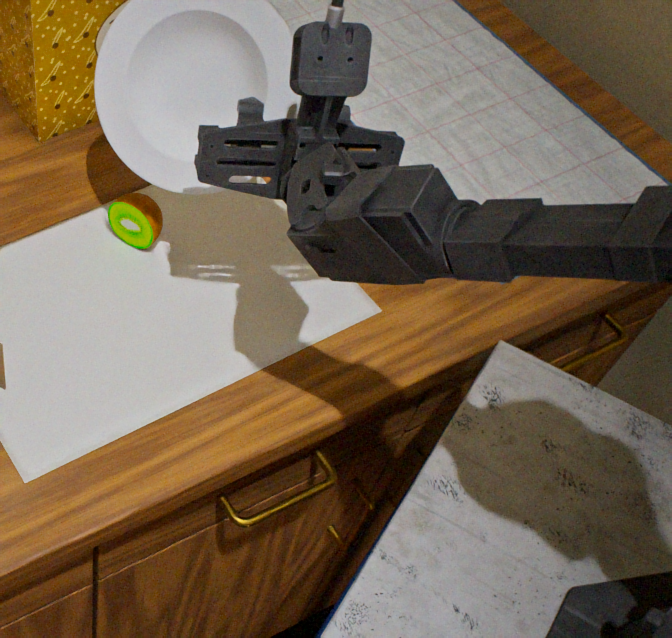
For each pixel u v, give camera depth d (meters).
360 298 0.920
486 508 0.769
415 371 0.874
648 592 0.721
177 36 0.816
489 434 0.807
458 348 0.888
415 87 1.085
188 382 0.867
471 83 1.089
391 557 0.747
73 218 0.978
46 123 1.021
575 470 0.788
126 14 0.805
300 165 0.663
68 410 0.851
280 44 0.768
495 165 1.017
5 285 0.930
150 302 0.918
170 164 0.835
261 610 1.370
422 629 0.715
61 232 0.967
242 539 1.064
